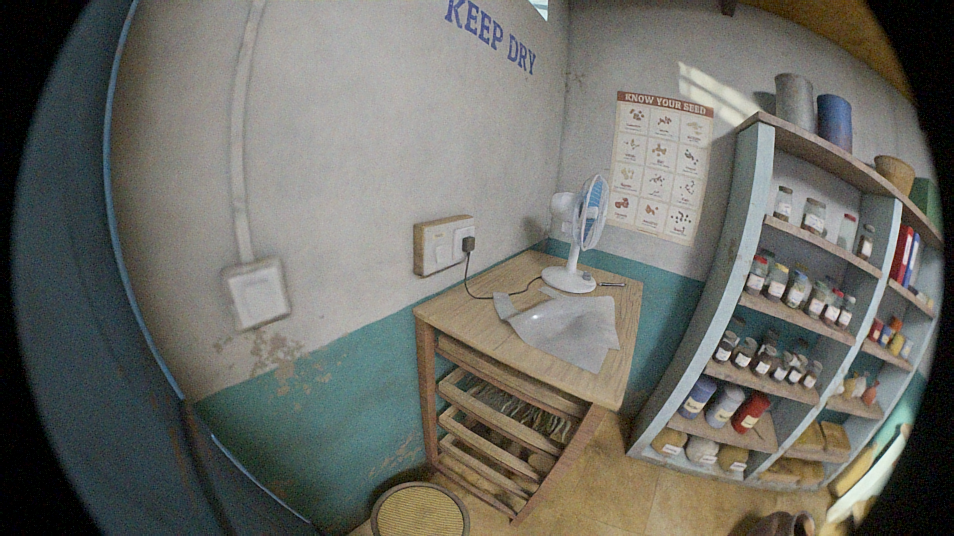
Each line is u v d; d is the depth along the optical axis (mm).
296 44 272
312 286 448
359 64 381
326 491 541
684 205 1002
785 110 435
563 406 551
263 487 383
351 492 639
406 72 470
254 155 296
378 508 602
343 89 379
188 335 246
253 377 358
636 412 1356
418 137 561
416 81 499
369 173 489
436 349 765
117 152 97
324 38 304
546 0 812
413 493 693
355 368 582
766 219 568
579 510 847
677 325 1134
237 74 214
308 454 482
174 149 181
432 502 666
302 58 293
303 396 463
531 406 769
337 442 565
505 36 680
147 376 134
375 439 698
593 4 911
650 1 731
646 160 1061
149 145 143
